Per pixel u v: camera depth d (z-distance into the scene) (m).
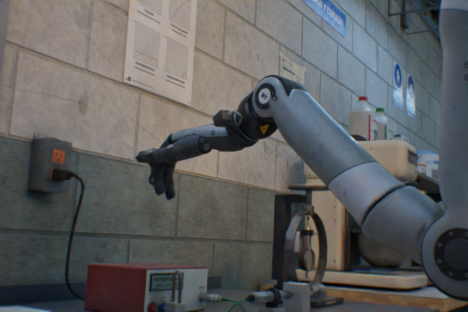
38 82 1.301
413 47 4.087
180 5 1.762
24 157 1.259
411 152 2.076
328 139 0.795
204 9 1.879
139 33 1.595
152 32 1.642
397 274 2.074
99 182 1.445
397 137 3.030
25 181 1.258
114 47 1.514
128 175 1.536
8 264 1.212
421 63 4.261
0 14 1.204
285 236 1.557
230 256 1.940
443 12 0.700
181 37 1.758
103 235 1.452
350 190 0.753
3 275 1.201
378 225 0.717
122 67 1.536
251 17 2.139
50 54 1.333
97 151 1.445
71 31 1.391
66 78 1.371
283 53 2.348
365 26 3.236
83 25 1.425
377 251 2.004
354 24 3.078
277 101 0.855
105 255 1.451
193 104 1.802
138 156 1.004
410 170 2.056
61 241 1.335
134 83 1.567
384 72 3.485
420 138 4.143
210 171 1.863
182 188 1.733
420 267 2.298
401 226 0.696
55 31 1.349
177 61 1.735
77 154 1.392
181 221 1.721
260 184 2.136
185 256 1.730
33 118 1.284
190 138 0.953
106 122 1.476
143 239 1.579
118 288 1.070
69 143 1.303
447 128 0.680
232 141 0.934
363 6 3.216
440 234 0.655
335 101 2.798
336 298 1.509
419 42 4.239
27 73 1.276
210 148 0.951
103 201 1.454
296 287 1.119
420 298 1.762
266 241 2.154
